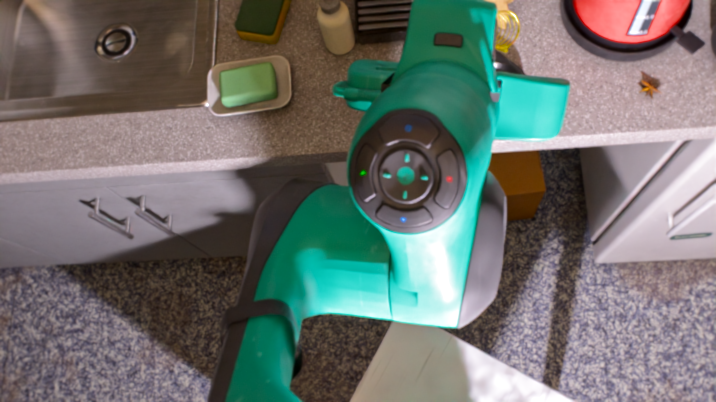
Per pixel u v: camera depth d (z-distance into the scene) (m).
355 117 0.950
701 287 1.687
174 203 1.276
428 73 0.424
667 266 1.713
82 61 1.247
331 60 0.983
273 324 0.385
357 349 1.753
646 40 0.889
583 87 0.918
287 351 0.394
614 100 0.906
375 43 0.982
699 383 1.621
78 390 1.819
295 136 0.953
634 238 1.448
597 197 1.626
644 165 1.259
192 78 1.002
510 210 1.701
